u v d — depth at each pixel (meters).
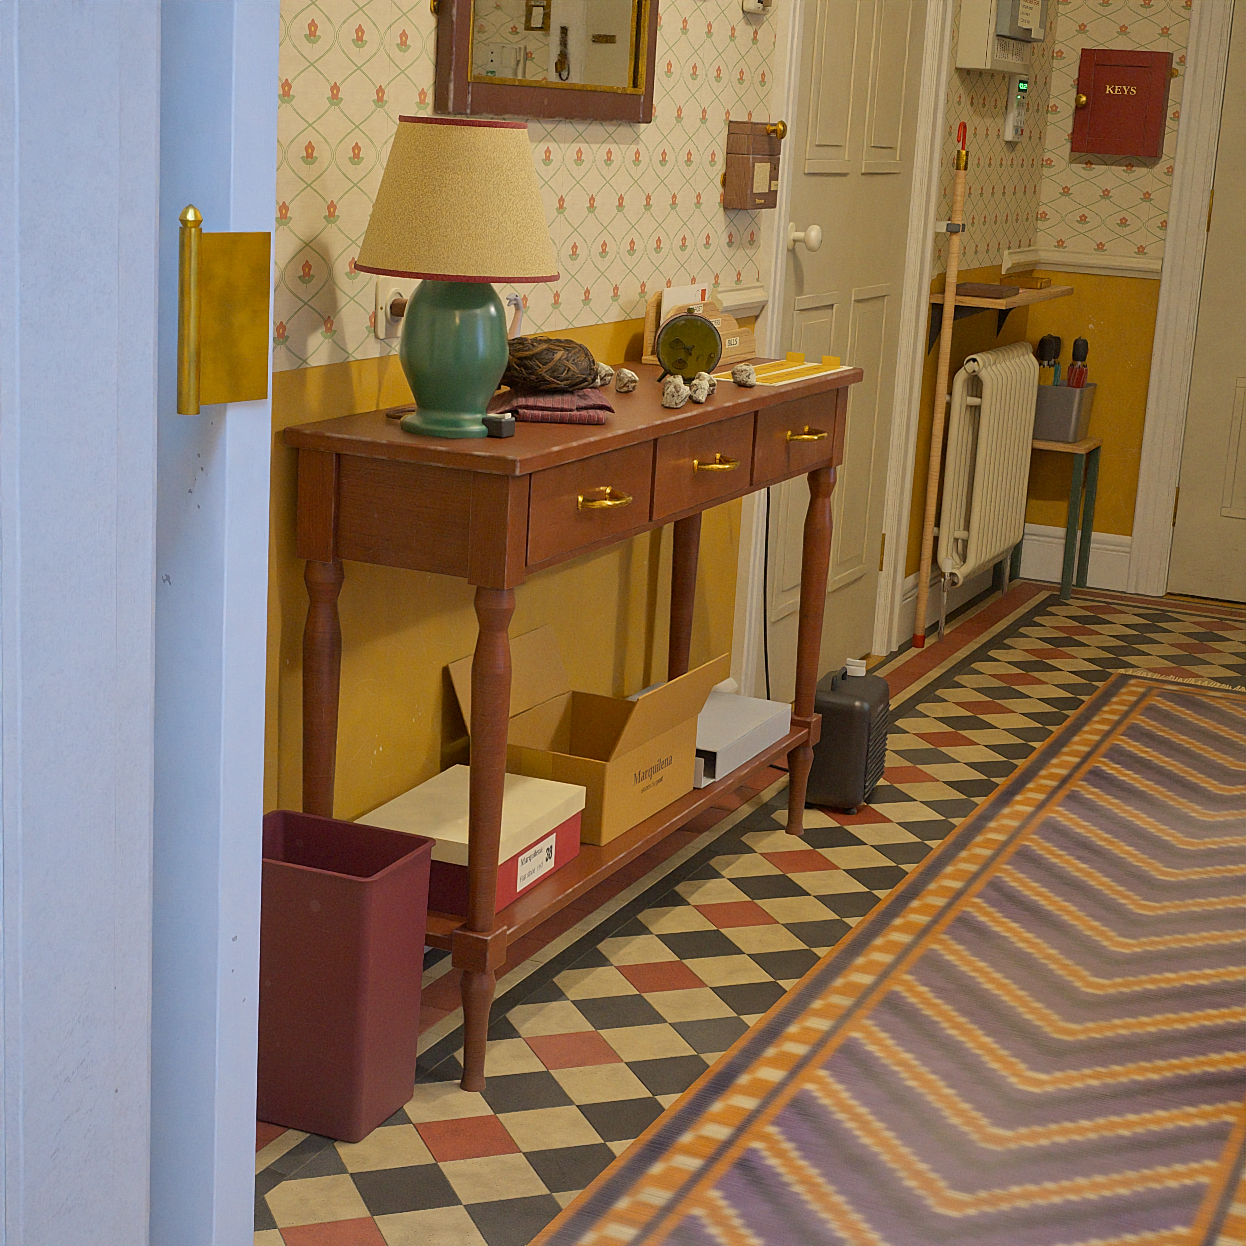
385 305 2.896
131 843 1.164
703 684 3.334
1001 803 4.126
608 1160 2.643
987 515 5.449
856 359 4.784
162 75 1.175
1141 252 5.985
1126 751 4.527
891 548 5.184
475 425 2.705
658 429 2.950
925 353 5.265
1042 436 5.967
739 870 3.689
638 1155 2.650
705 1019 3.073
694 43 3.721
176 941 1.275
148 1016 1.211
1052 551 6.220
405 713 3.126
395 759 3.118
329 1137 2.655
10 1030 1.084
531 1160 2.632
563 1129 2.717
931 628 5.559
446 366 2.669
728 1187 2.584
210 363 1.165
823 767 3.998
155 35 1.083
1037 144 5.955
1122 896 3.658
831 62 4.362
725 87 3.874
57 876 1.091
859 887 3.641
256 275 1.182
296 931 2.606
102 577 1.089
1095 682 5.107
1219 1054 3.045
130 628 1.135
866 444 4.939
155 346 1.128
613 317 3.580
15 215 0.993
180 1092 1.293
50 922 1.091
